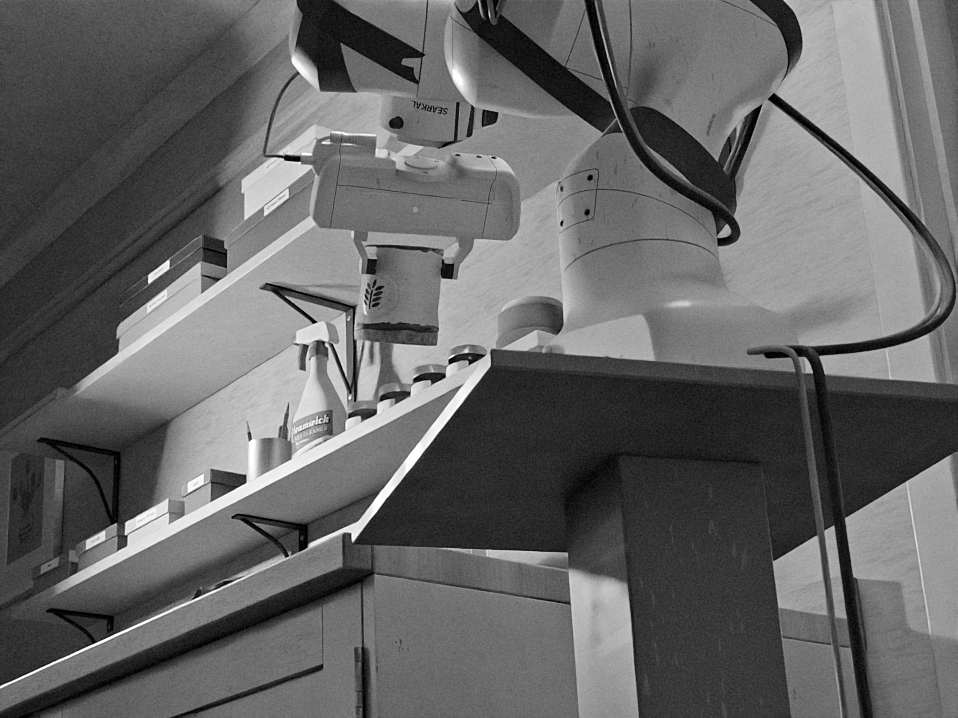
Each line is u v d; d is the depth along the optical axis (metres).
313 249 2.534
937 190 1.854
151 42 3.252
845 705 0.813
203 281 2.750
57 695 1.768
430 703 1.357
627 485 0.996
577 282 1.083
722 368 0.906
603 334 1.017
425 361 2.540
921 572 1.699
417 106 1.464
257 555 2.826
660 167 1.063
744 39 1.144
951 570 1.670
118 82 3.380
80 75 3.349
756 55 1.149
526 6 1.130
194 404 3.122
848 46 1.937
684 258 1.067
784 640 1.671
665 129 1.101
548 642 1.463
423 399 2.220
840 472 1.059
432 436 0.969
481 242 2.486
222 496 2.615
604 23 1.018
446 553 1.422
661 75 1.128
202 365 2.945
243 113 3.228
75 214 3.805
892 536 1.760
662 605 0.972
